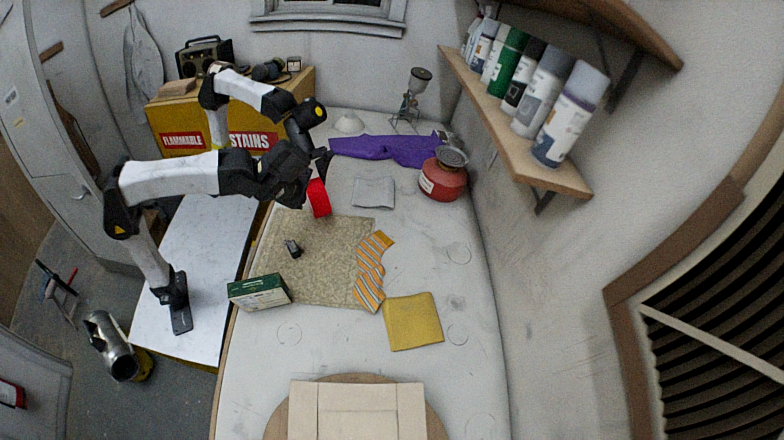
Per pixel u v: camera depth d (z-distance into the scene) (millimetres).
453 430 488
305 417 385
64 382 516
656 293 220
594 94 275
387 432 398
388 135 1178
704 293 148
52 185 487
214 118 606
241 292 489
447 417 509
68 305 883
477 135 992
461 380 572
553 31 465
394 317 651
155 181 287
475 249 843
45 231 1037
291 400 399
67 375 574
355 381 505
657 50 167
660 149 240
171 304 501
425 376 569
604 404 273
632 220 304
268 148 1007
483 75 649
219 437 374
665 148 230
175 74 989
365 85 1208
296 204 537
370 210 870
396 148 1067
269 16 839
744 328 75
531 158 413
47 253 972
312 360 549
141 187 274
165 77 983
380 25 936
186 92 804
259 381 487
